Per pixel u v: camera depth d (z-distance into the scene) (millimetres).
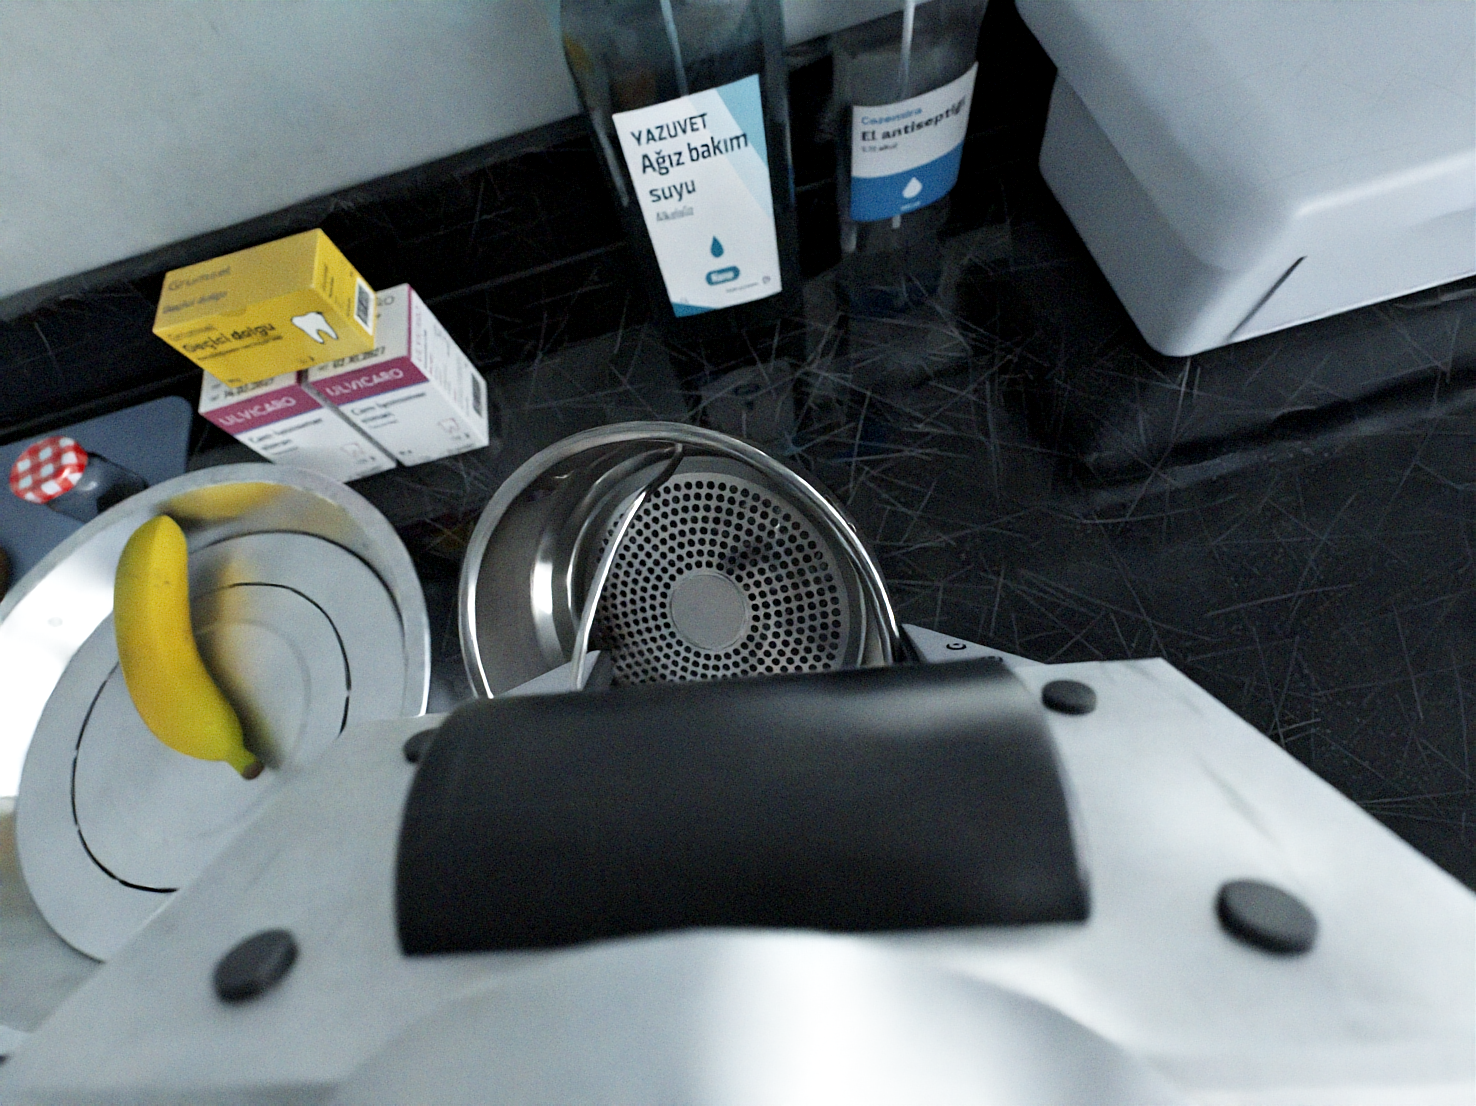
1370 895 51
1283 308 337
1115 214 362
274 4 339
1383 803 278
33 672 395
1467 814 272
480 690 173
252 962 55
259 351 344
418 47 368
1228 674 306
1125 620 323
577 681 116
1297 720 295
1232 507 334
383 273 463
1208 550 329
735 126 304
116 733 380
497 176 418
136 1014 54
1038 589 336
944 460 372
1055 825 52
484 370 458
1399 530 317
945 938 52
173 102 368
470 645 170
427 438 415
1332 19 270
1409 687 292
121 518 401
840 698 62
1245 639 311
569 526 189
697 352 431
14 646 389
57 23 329
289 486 389
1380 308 360
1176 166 273
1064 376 378
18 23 326
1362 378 348
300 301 320
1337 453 335
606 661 146
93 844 357
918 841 53
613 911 54
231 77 363
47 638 399
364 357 355
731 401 412
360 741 91
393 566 355
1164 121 274
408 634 338
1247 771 66
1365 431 337
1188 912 52
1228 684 305
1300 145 250
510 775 59
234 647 388
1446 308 354
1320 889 52
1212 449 347
